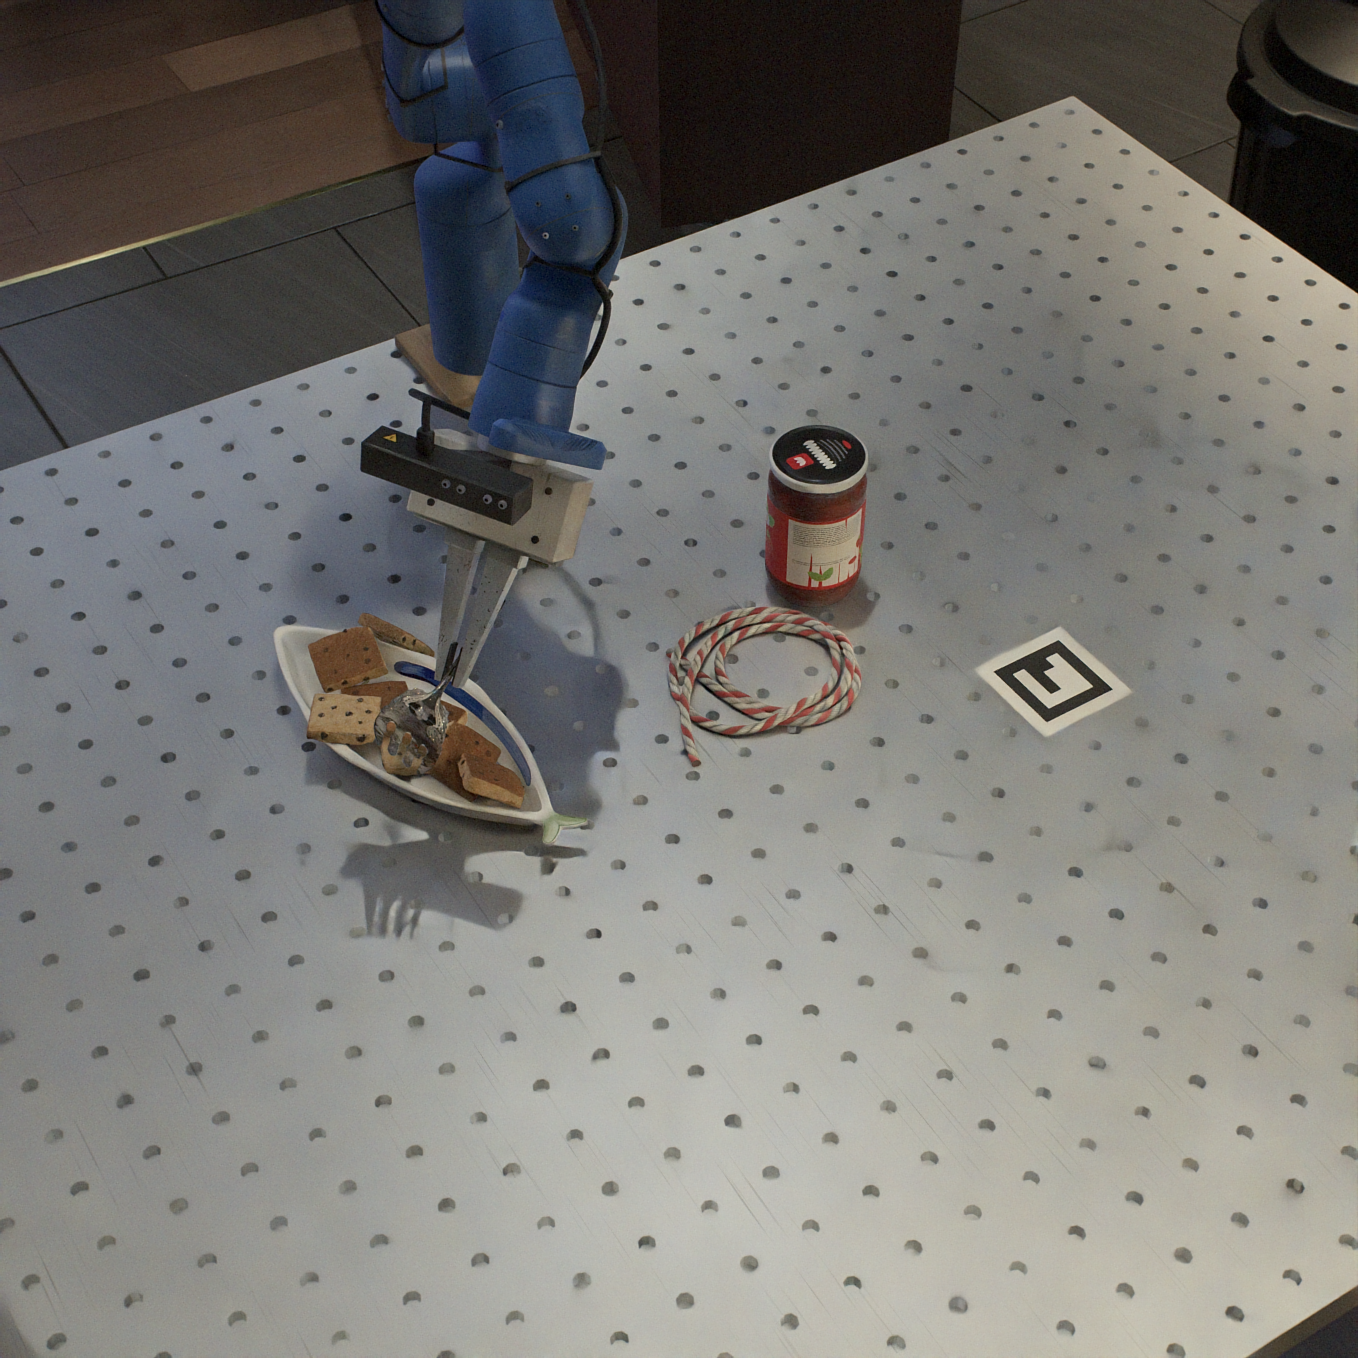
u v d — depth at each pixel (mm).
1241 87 3200
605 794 1773
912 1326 1446
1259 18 3263
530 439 1569
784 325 2230
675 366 2180
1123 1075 1586
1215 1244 1492
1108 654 1894
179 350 3531
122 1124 1551
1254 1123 1560
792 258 2314
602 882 1707
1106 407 2147
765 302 2258
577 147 1559
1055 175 2428
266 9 4295
